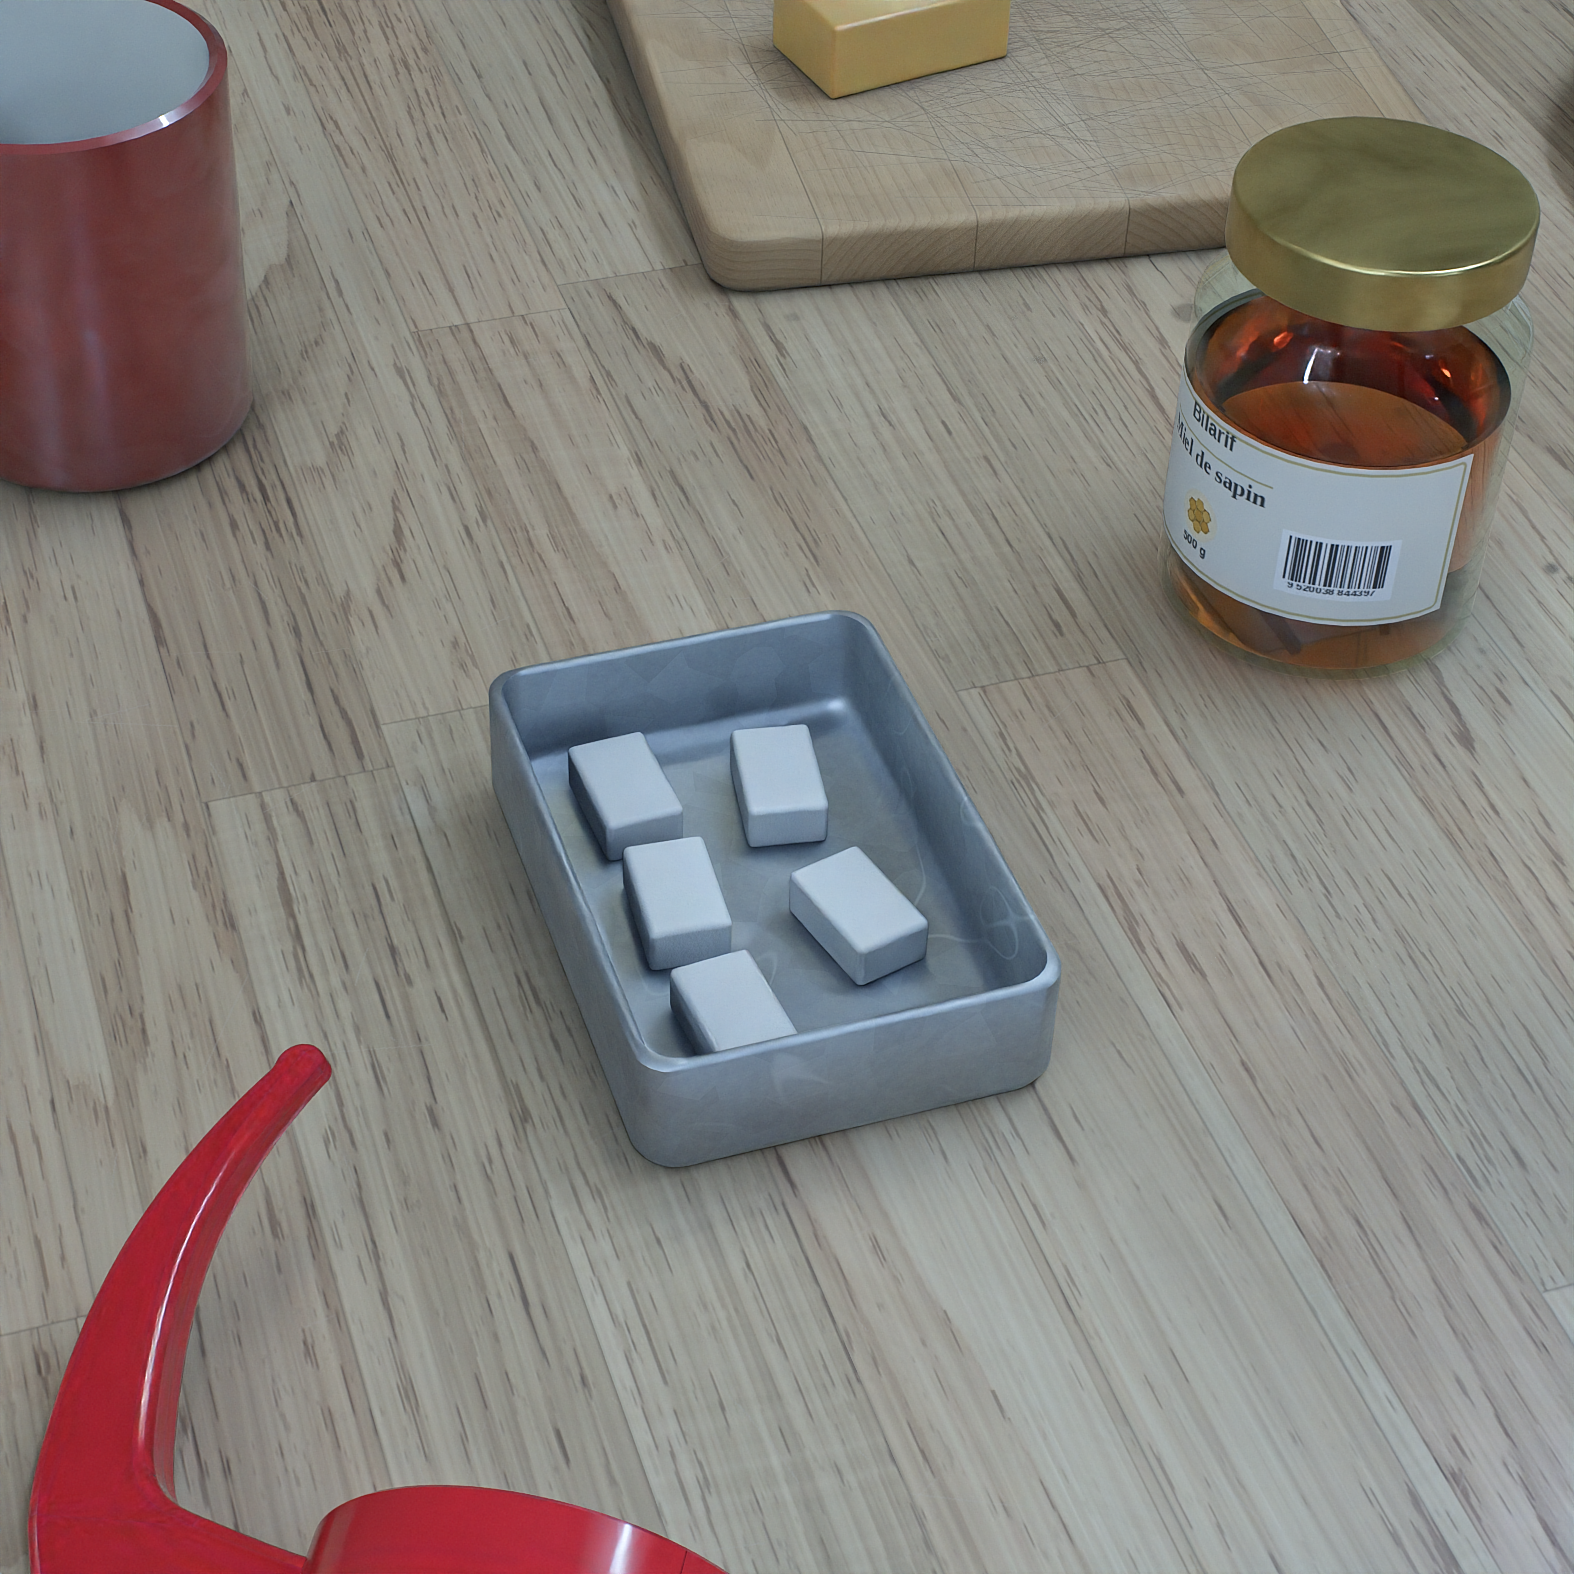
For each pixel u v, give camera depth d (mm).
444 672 678
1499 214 633
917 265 802
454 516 721
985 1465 523
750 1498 516
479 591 700
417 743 660
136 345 696
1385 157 650
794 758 637
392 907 621
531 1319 543
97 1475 487
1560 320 799
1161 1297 551
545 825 597
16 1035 592
